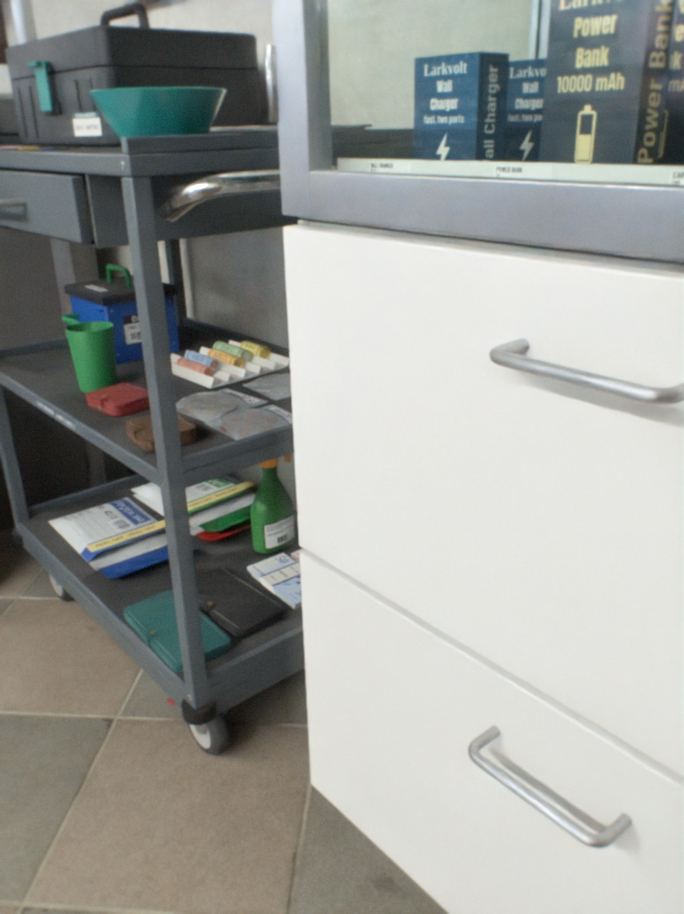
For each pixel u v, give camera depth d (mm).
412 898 967
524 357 507
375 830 907
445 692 733
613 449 520
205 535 1468
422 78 691
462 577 671
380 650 798
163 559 1361
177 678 1094
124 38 1042
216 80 1143
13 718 1279
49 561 1438
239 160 872
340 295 693
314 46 648
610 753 596
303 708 1286
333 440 761
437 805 795
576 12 581
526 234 526
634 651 552
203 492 1574
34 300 1761
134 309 1369
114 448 1036
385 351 667
